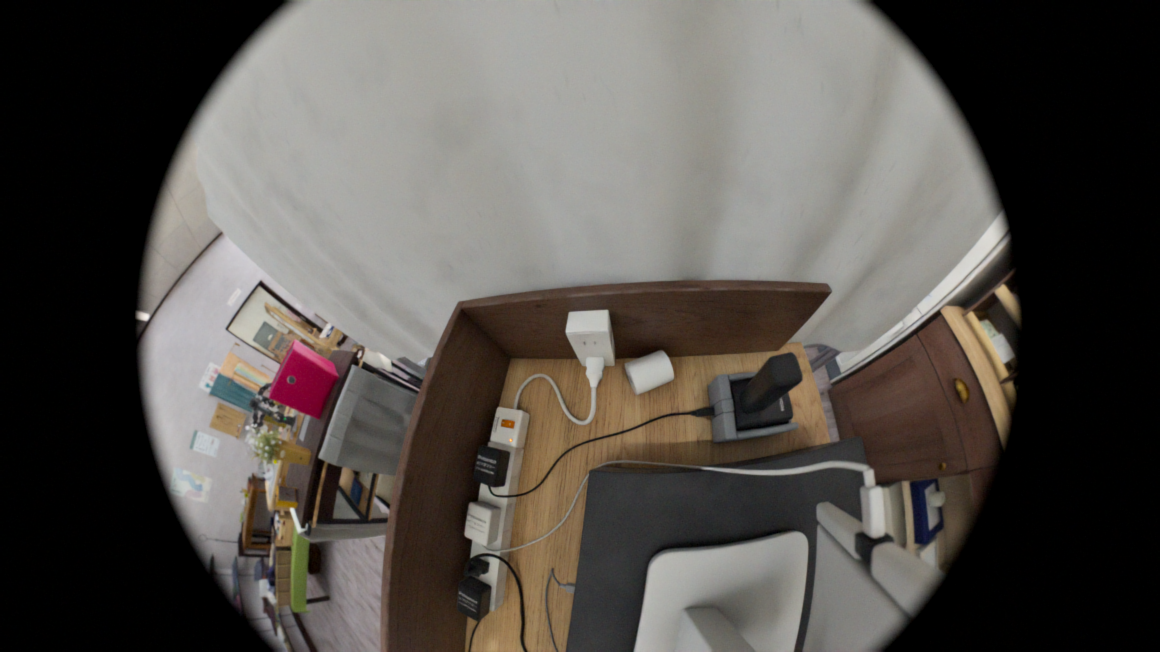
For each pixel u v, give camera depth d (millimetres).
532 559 193
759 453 206
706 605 68
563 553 194
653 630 64
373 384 758
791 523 90
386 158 118
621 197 159
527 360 389
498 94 95
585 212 182
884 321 172
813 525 78
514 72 79
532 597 154
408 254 224
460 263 250
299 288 295
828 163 70
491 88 90
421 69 62
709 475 148
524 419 307
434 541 151
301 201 123
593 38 55
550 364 373
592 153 131
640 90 81
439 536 161
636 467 249
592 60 69
